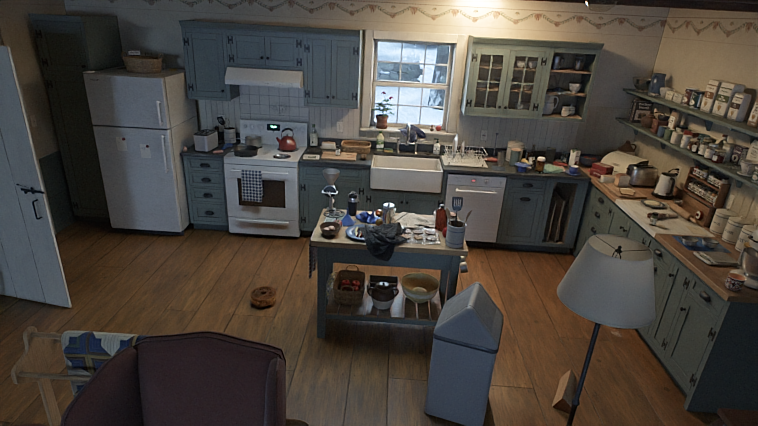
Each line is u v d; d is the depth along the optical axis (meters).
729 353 2.987
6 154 3.421
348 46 4.727
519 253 5.206
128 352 1.876
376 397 3.160
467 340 2.731
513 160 5.037
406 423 2.972
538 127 5.258
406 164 5.328
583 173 4.950
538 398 3.224
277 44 4.759
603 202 4.608
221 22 5.001
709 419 3.127
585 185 4.879
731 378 3.061
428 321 3.600
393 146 5.408
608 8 4.770
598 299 1.939
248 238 5.218
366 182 4.983
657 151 4.792
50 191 4.976
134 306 3.962
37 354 2.379
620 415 3.120
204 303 4.052
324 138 5.411
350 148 5.175
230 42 4.767
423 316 3.620
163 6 4.968
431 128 5.336
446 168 4.876
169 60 5.180
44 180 4.879
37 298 3.921
